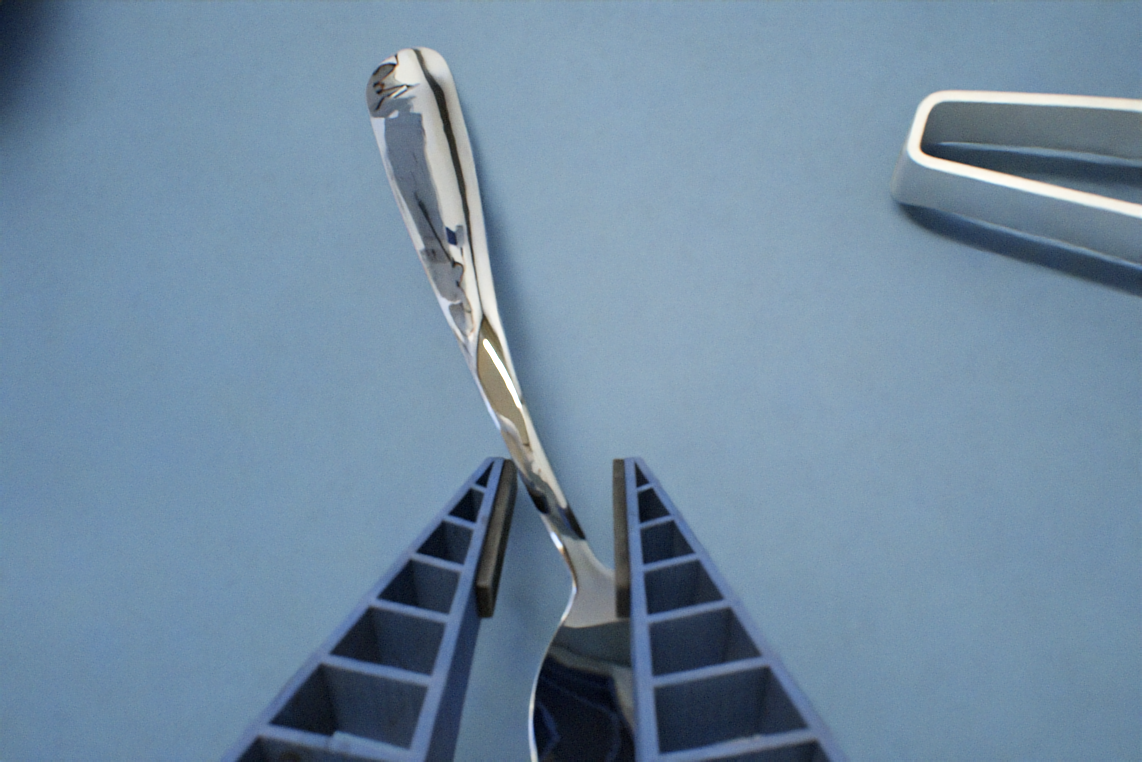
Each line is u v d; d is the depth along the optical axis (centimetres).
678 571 9.5
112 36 18.1
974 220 12.6
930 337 12.3
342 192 15.5
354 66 16.3
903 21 13.8
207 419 14.8
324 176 15.7
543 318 13.8
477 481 11.6
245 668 13.4
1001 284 12.3
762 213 13.4
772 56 14.2
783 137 13.7
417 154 14.2
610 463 12.9
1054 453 11.5
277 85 16.6
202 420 14.8
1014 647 10.9
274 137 16.3
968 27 13.5
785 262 13.1
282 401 14.6
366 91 15.8
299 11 17.0
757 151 13.8
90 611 14.3
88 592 14.4
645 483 11.6
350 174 15.6
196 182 16.4
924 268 12.6
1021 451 11.6
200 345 15.3
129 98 17.5
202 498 14.4
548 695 11.6
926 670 11.1
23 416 15.8
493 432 13.5
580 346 13.5
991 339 12.1
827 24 14.1
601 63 15.0
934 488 11.7
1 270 16.9
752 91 14.1
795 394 12.5
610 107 14.7
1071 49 13.0
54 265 16.7
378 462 13.8
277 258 15.4
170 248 16.1
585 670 11.7
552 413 13.3
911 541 11.6
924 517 11.6
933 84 13.4
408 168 14.1
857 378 12.4
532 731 11.3
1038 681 10.8
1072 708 10.6
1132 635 10.7
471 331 11.6
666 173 14.0
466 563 9.5
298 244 15.4
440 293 12.1
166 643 13.8
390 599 9.2
